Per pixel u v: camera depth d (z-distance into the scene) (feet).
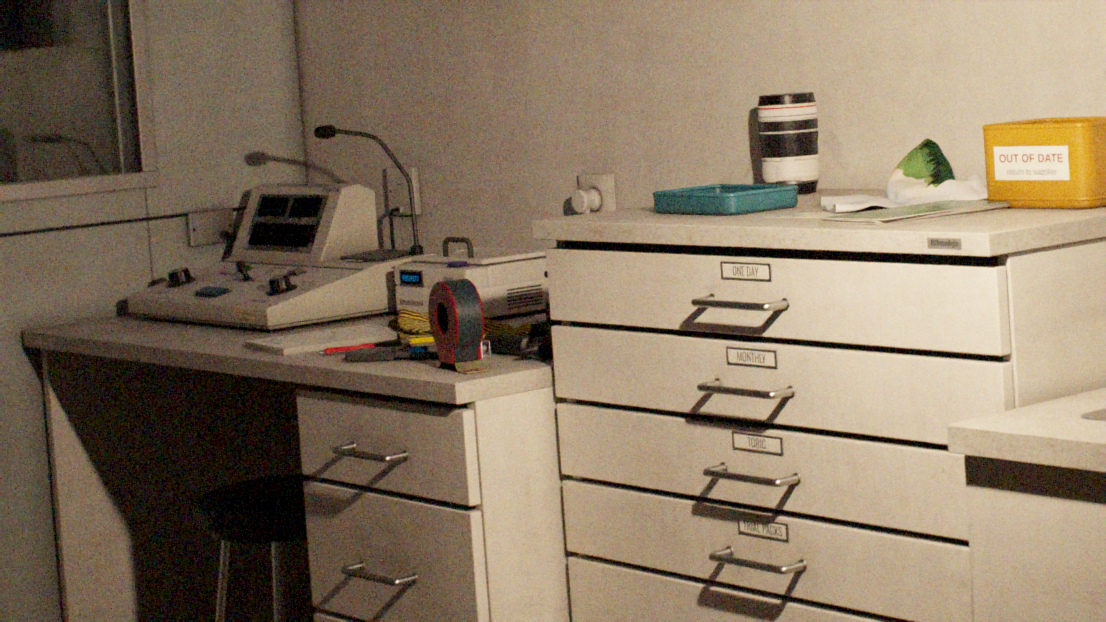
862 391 8.582
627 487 10.153
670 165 11.598
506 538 9.917
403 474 10.171
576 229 9.735
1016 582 7.683
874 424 8.549
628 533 9.732
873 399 8.541
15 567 12.979
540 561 10.038
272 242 13.288
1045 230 8.169
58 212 13.150
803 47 10.788
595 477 9.871
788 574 8.987
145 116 13.494
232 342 11.732
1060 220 8.284
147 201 13.519
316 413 10.687
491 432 9.865
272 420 13.941
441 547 9.994
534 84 12.399
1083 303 8.327
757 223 9.036
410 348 10.714
